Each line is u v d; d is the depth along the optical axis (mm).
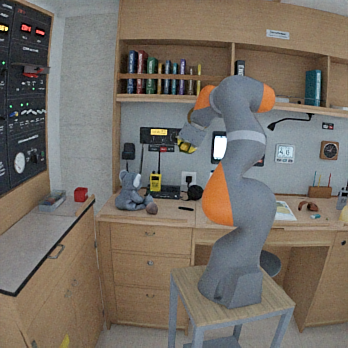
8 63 958
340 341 1528
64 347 1020
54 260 1010
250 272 983
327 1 1304
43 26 1161
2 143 1005
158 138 1852
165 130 1837
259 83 1098
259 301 1026
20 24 969
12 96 1033
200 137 1546
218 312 987
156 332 1719
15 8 898
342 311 1623
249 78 1100
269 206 977
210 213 1007
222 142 1838
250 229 1001
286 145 1827
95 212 2159
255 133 1040
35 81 1200
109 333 1670
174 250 1537
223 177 1009
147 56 1806
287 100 1775
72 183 2110
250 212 966
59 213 1250
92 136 2015
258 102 1101
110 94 1937
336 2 1281
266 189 993
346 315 1633
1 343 770
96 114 1975
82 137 2020
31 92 1181
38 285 869
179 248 1533
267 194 980
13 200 1108
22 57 1050
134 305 1650
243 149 1026
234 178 1000
